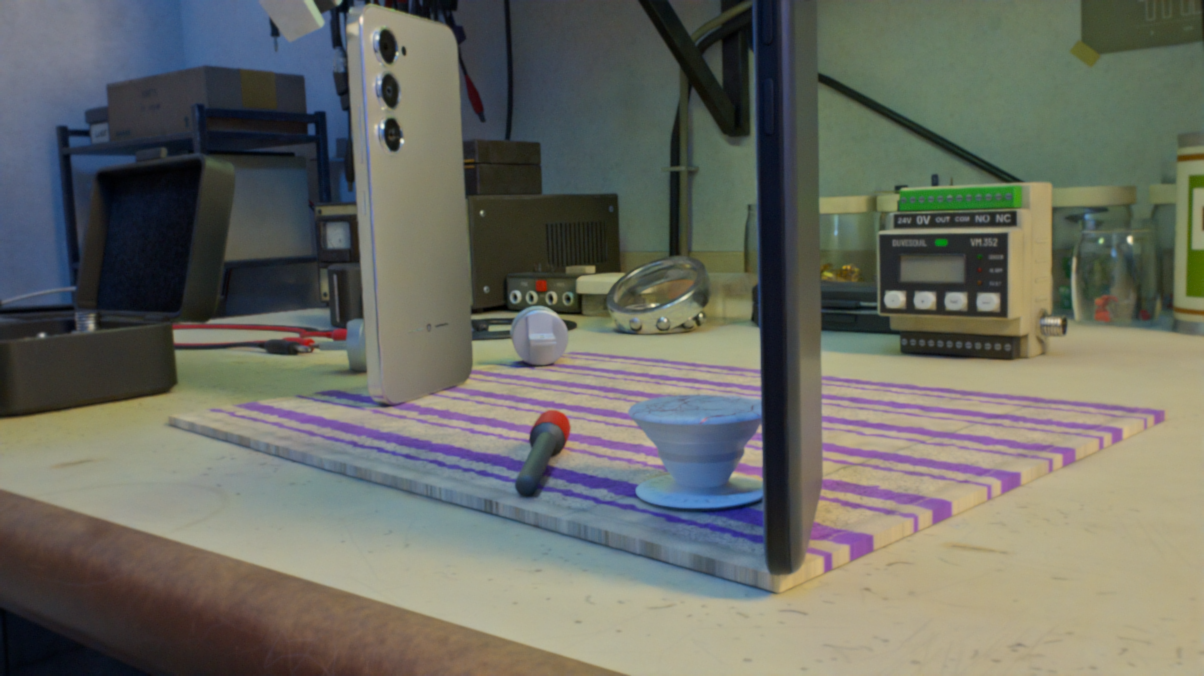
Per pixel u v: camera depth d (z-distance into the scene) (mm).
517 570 255
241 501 328
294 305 1516
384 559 267
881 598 229
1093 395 450
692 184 1085
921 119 933
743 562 242
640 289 772
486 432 397
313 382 564
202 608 254
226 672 245
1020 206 549
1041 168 876
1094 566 244
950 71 913
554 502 298
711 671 196
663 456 293
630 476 324
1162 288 817
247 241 1306
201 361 667
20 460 397
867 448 349
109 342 514
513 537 281
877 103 940
